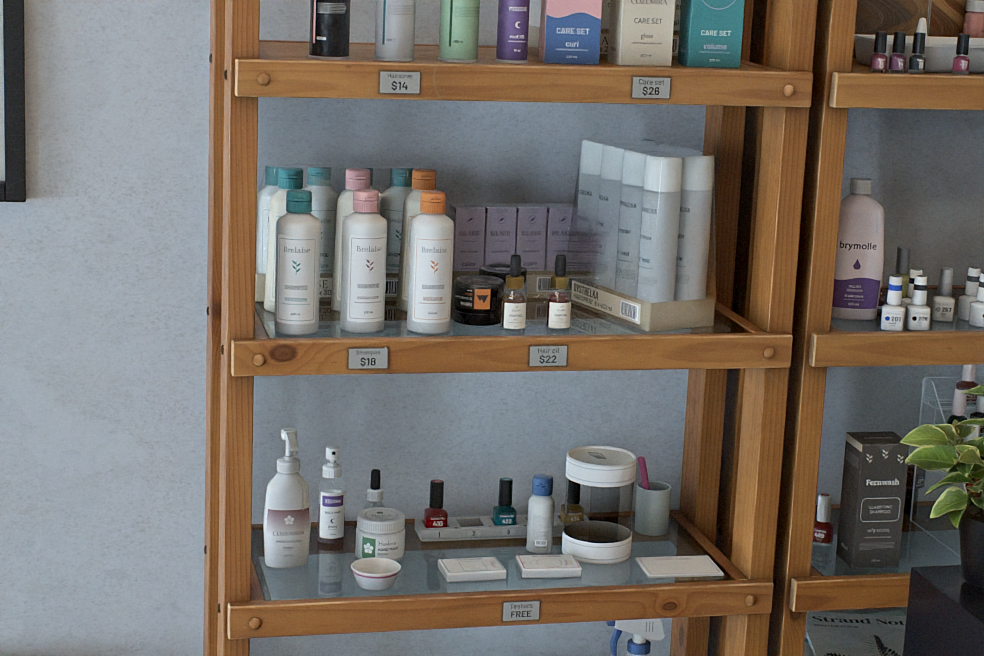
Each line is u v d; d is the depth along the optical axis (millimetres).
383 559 2571
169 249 2691
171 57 2634
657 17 2468
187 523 2785
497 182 2782
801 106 2473
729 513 2861
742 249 2799
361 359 2407
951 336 2596
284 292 2409
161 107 2646
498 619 2531
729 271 2773
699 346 2513
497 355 2450
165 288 2702
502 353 2451
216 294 2604
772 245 2533
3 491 2711
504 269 2620
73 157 2633
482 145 2764
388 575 2516
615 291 2590
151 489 2761
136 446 2742
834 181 2527
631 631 2811
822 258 2547
